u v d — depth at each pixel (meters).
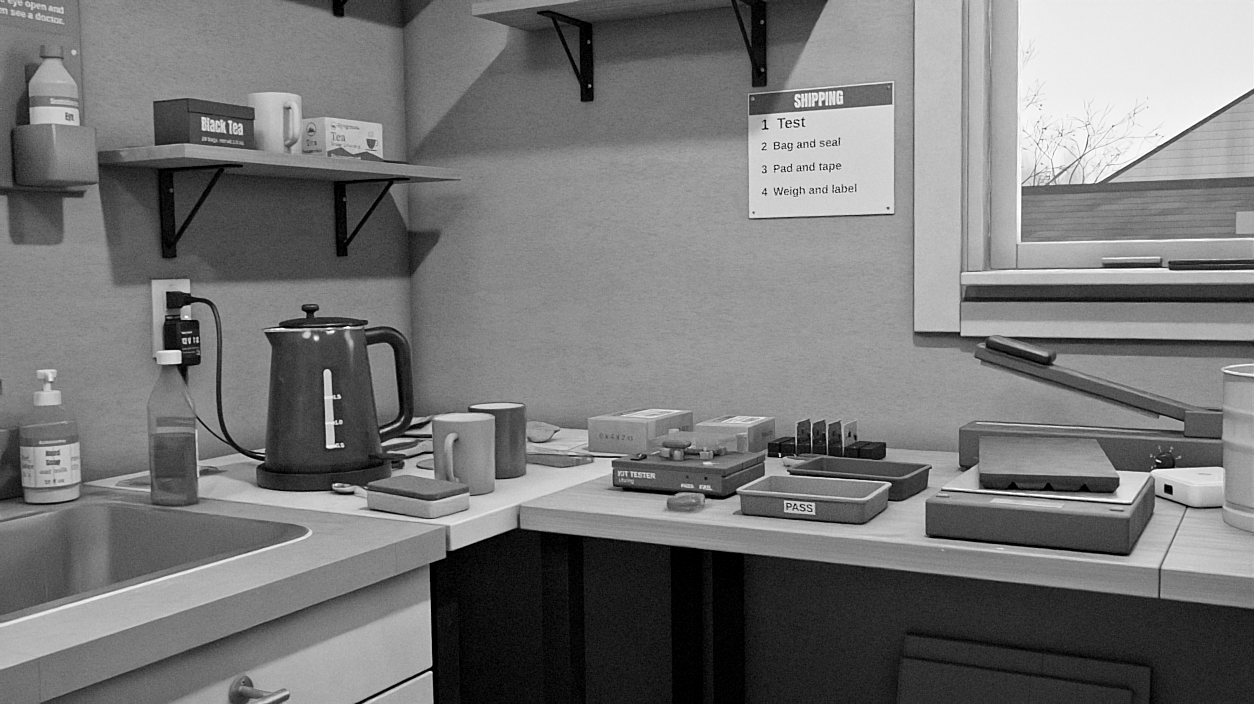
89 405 1.731
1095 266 1.789
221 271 1.937
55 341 1.682
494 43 2.216
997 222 1.852
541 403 2.221
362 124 2.064
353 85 2.196
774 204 1.976
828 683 1.992
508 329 2.245
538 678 2.267
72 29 1.681
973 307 1.822
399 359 1.747
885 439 1.918
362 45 2.215
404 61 2.316
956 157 1.819
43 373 1.555
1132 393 1.587
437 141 2.292
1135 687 1.745
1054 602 1.812
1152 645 1.750
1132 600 1.759
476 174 2.255
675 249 2.070
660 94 2.063
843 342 1.940
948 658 1.873
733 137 2.005
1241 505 1.305
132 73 1.783
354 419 1.642
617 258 2.125
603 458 1.843
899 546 1.280
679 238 2.065
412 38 2.303
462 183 2.271
